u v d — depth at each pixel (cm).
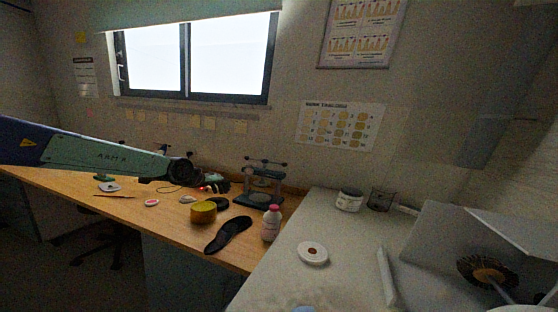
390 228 65.4
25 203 110.7
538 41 49.1
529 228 33.2
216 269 57.9
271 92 99.8
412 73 75.8
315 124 95.2
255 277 39.7
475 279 34.7
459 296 38.8
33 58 166.0
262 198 92.1
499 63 66.1
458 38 68.3
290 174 108.2
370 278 42.4
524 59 51.1
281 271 42.0
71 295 97.9
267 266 43.0
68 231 132.9
